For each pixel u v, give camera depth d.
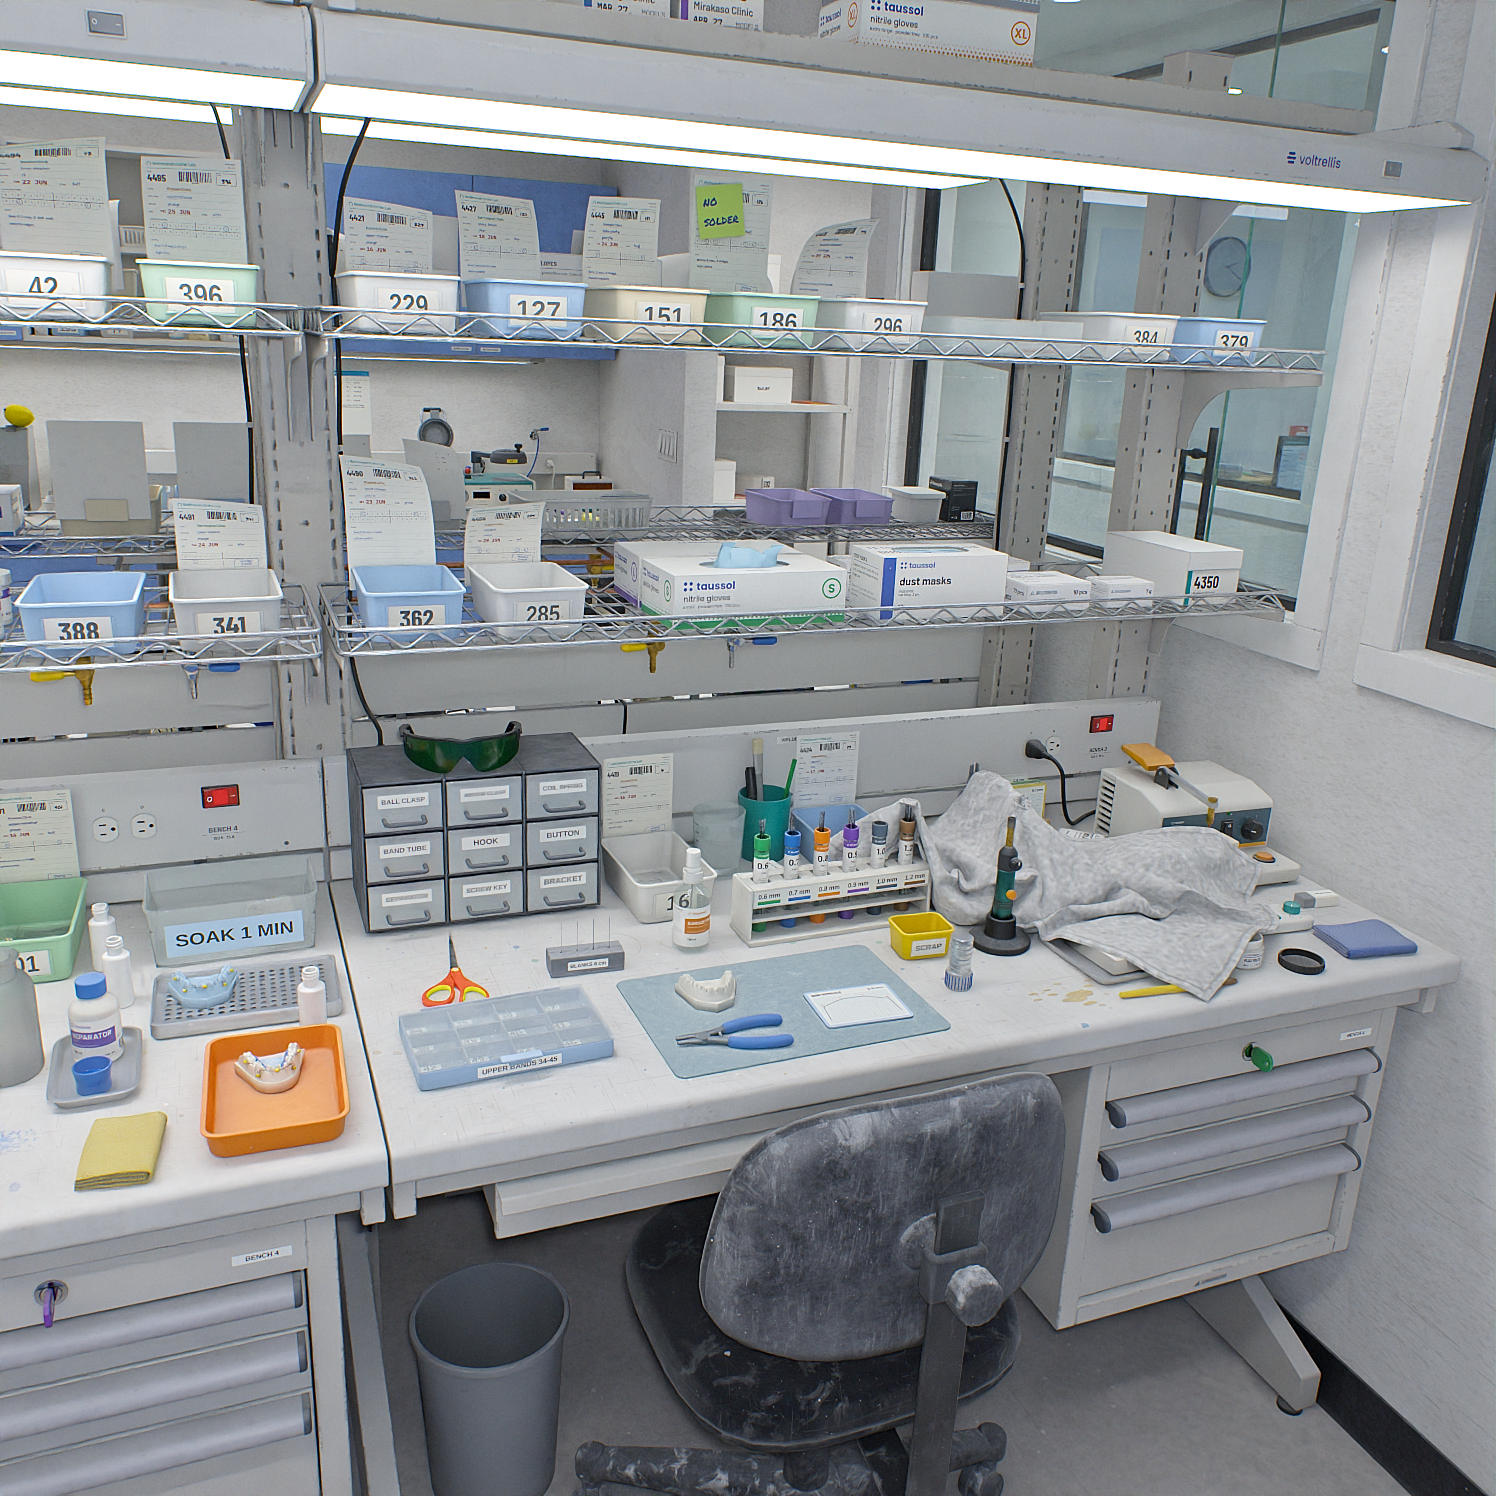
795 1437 1.448
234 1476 1.359
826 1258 1.363
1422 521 1.811
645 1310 1.607
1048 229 2.374
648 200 1.645
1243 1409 2.095
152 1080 1.358
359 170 4.695
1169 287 2.092
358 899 1.753
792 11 3.540
